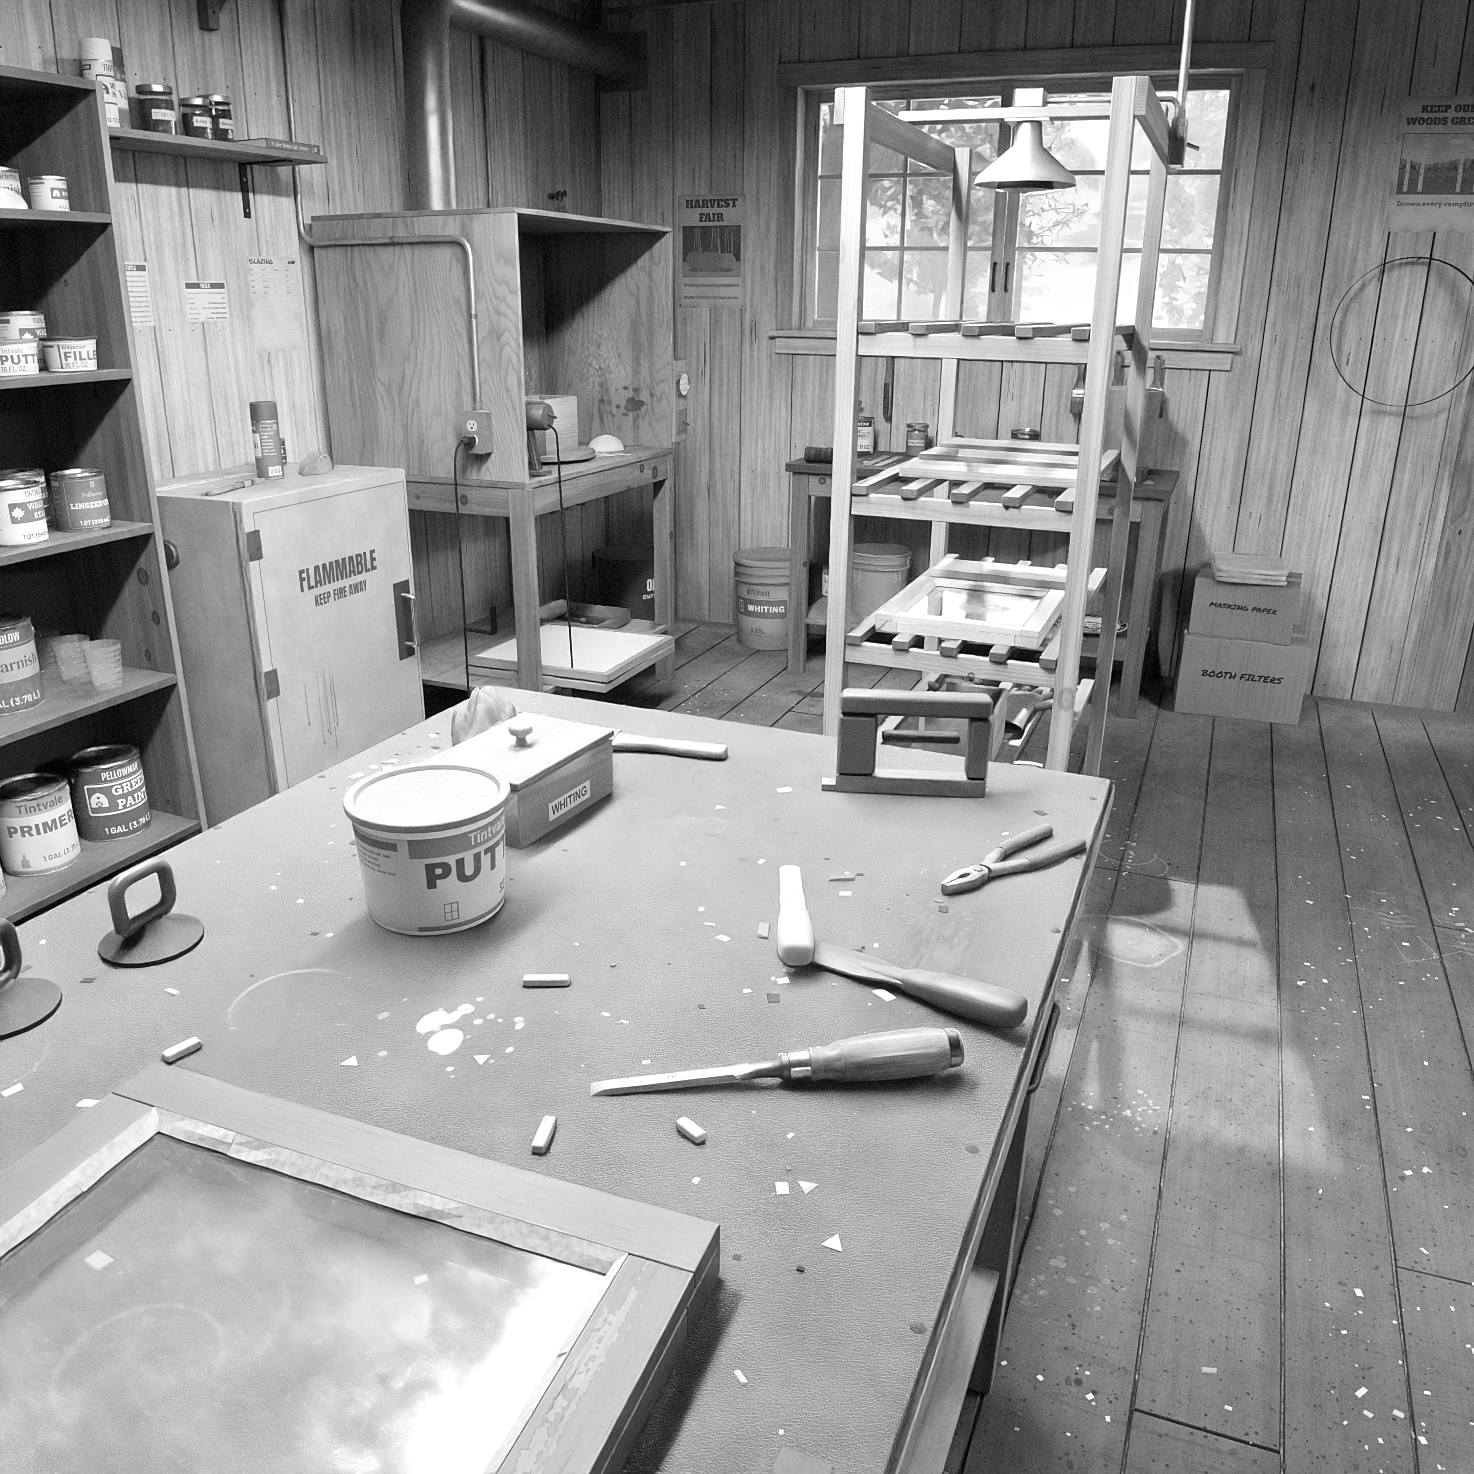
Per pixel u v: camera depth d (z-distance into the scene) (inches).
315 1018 32.42
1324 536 163.00
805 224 180.99
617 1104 29.15
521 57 163.96
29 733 93.93
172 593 110.88
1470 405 150.65
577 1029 32.16
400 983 34.19
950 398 116.67
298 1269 23.84
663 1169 26.95
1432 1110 81.28
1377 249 149.17
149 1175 26.10
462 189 156.73
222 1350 21.83
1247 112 149.36
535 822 43.14
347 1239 24.67
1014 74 158.77
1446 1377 59.96
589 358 162.89
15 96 91.11
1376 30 141.21
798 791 48.00
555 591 195.40
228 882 39.93
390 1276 23.74
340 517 116.00
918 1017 32.86
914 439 174.59
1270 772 142.00
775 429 189.87
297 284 132.04
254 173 123.60
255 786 114.81
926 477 92.37
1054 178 89.41
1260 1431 57.30
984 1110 29.03
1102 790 48.37
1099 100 88.94
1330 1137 78.73
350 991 33.74
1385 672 165.45
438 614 166.59
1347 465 158.93
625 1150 27.54
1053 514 83.88
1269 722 159.29
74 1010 32.47
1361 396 155.52
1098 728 121.55
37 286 99.10
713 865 41.65
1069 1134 79.26
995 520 85.65
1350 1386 59.72
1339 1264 67.86
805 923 35.78
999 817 45.75
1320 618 166.67
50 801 100.19
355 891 39.48
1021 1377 60.71
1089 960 100.76
